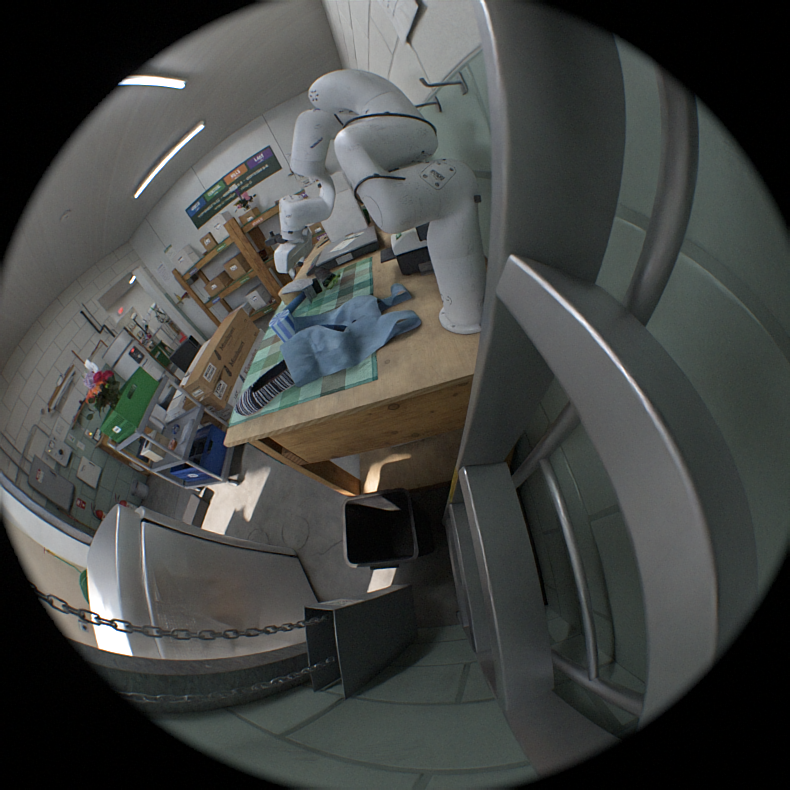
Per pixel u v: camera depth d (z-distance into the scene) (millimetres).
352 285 774
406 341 505
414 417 540
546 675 120
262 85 758
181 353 3094
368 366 493
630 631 132
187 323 3401
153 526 441
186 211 2040
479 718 122
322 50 534
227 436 517
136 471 1918
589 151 51
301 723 104
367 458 1121
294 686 224
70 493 782
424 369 441
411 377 440
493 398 192
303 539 1143
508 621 182
